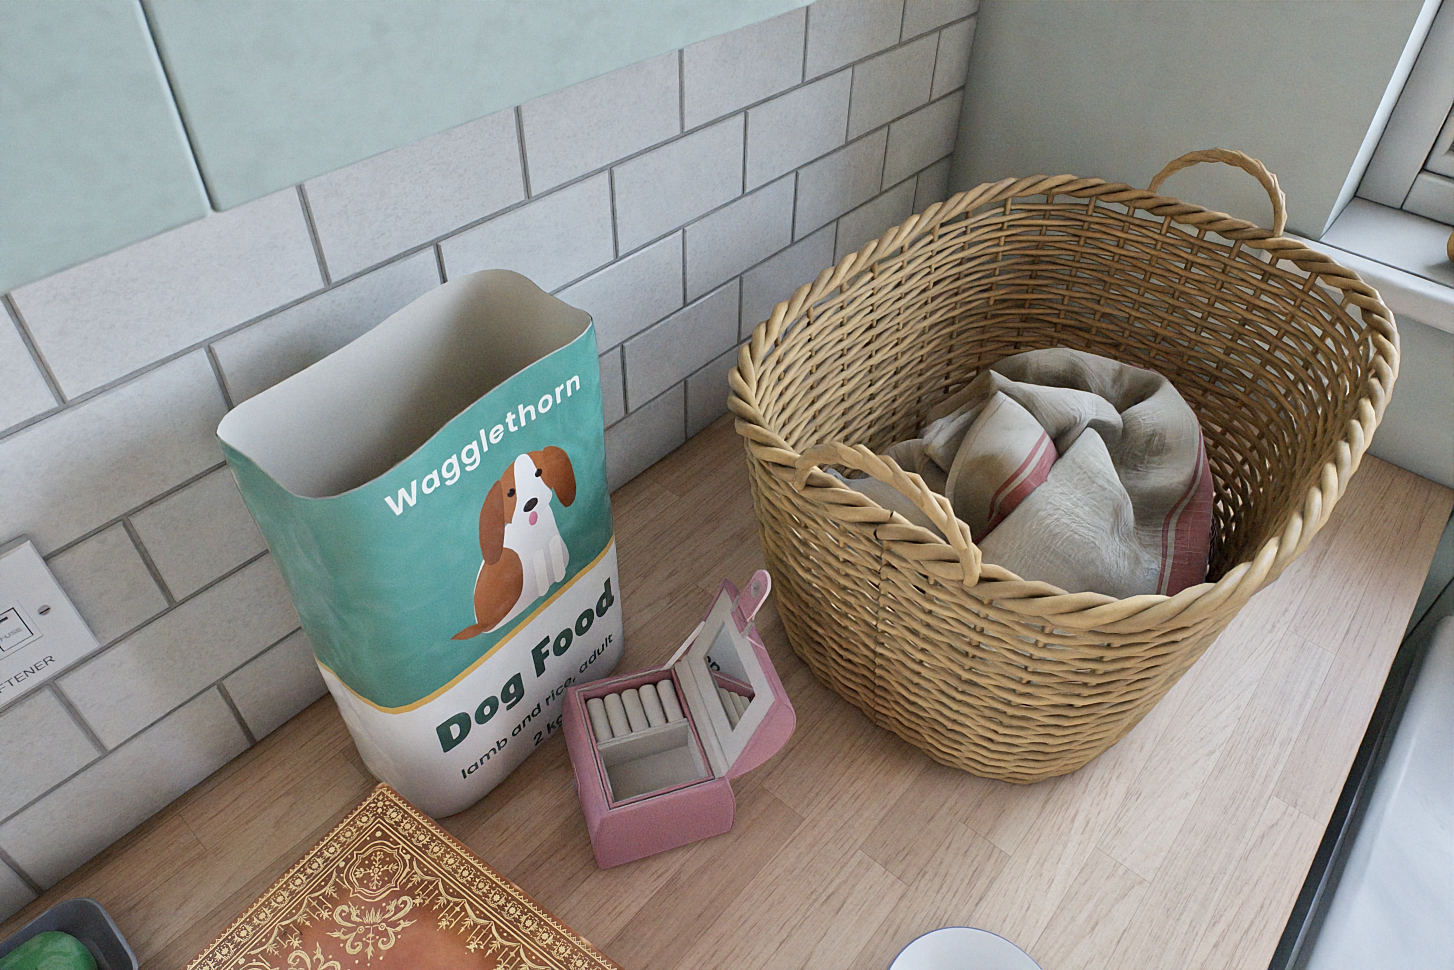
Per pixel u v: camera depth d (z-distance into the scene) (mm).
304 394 506
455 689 557
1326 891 701
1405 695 822
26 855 560
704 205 780
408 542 470
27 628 490
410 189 561
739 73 738
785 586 660
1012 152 1035
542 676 629
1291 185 865
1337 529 855
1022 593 466
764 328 636
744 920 587
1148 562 685
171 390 503
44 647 502
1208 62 859
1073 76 948
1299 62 810
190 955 562
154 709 587
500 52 190
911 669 592
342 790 647
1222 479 829
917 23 899
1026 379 799
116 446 493
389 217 559
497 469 504
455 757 590
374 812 542
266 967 476
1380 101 784
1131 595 671
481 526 514
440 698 551
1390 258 849
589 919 586
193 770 634
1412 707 787
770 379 654
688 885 603
